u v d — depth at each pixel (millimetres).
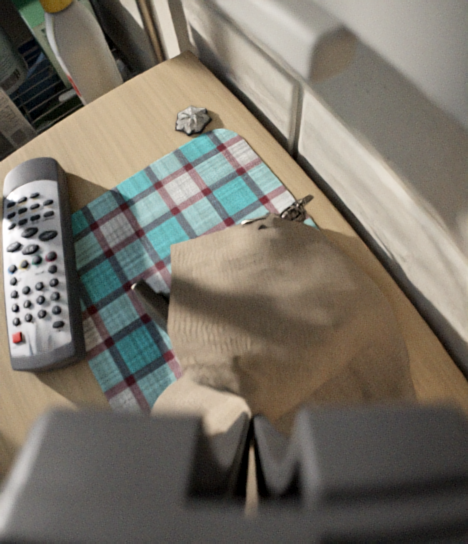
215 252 232
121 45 642
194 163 292
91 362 255
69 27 343
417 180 189
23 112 1080
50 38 354
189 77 321
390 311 228
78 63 374
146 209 284
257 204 277
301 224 245
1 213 299
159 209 283
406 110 165
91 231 283
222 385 133
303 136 275
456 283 207
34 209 270
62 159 308
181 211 281
